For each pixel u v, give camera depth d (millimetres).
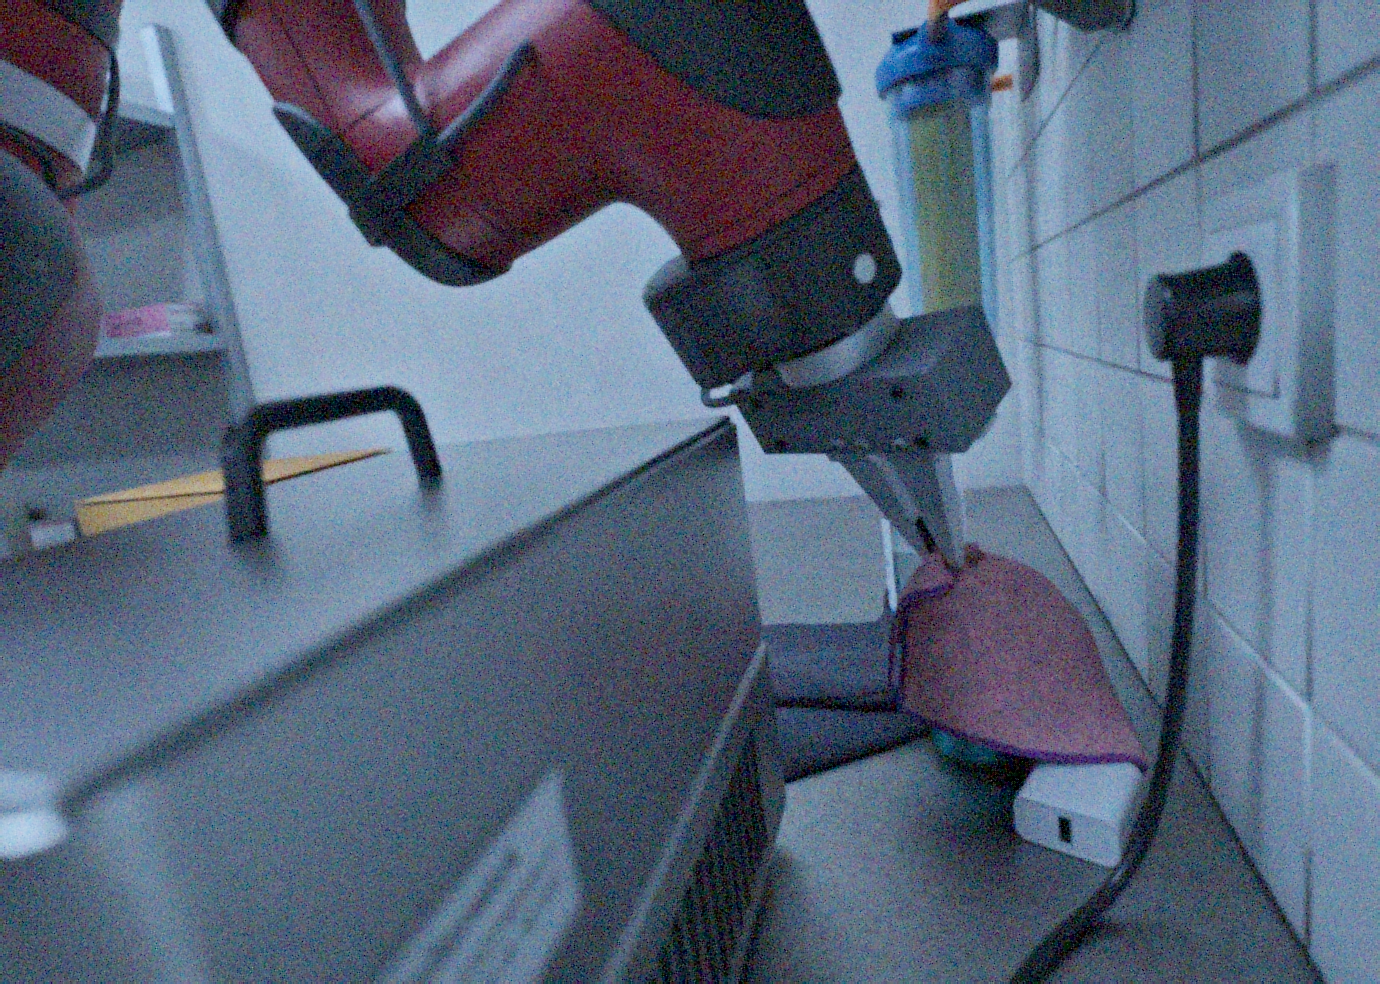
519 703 152
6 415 255
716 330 310
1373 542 211
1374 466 207
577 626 178
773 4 254
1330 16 211
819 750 443
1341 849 243
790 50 258
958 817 376
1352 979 243
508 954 141
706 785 261
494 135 275
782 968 301
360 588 135
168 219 1356
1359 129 202
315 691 103
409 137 284
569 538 178
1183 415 266
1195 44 311
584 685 179
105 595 157
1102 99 460
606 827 185
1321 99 222
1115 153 440
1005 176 956
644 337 1140
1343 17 205
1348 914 242
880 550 819
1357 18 199
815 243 284
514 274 1181
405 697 120
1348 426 219
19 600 164
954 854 351
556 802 162
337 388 1324
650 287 320
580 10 252
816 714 484
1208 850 333
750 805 312
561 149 277
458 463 302
